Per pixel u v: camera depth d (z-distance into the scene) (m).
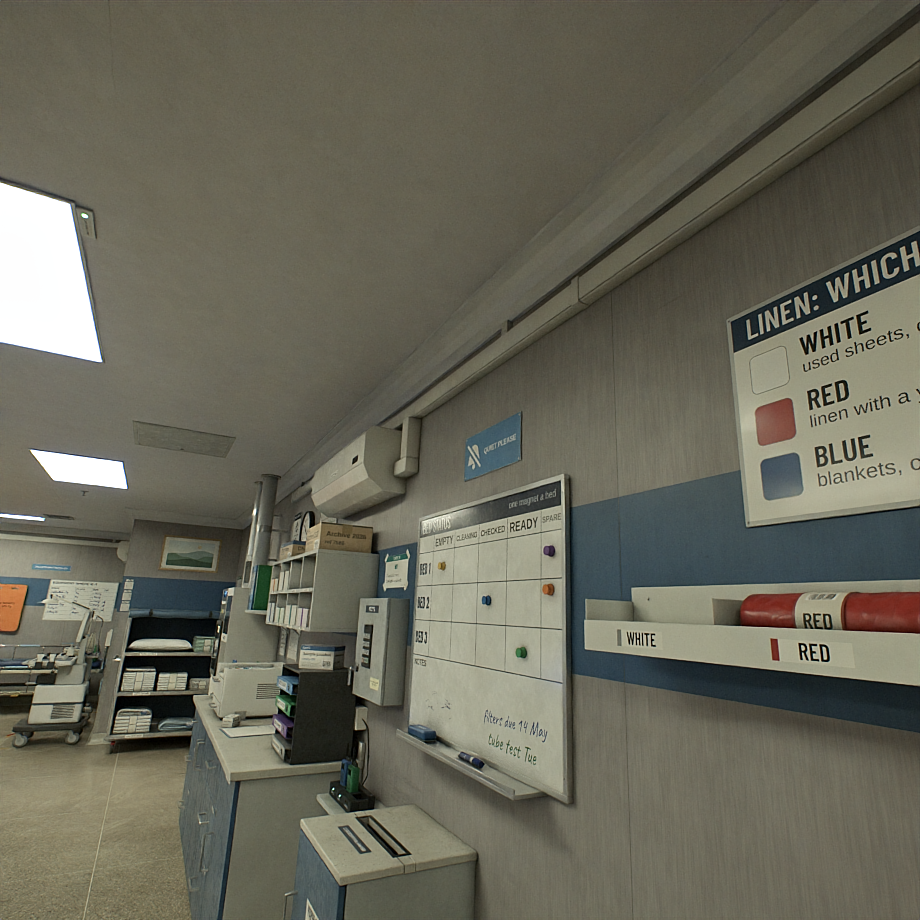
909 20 0.907
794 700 0.895
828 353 0.930
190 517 7.046
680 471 1.170
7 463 4.689
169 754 5.830
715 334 1.147
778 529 0.964
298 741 2.342
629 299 1.396
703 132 1.216
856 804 0.798
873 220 0.906
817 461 0.917
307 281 1.902
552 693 1.390
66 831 3.804
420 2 1.018
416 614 2.167
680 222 1.229
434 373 2.398
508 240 1.654
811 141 0.990
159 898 2.992
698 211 1.188
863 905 0.772
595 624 1.122
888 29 0.926
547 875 1.326
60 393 3.036
